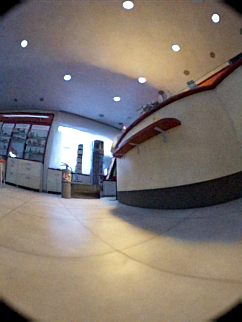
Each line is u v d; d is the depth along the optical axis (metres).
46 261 0.110
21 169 2.327
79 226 0.466
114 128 5.327
